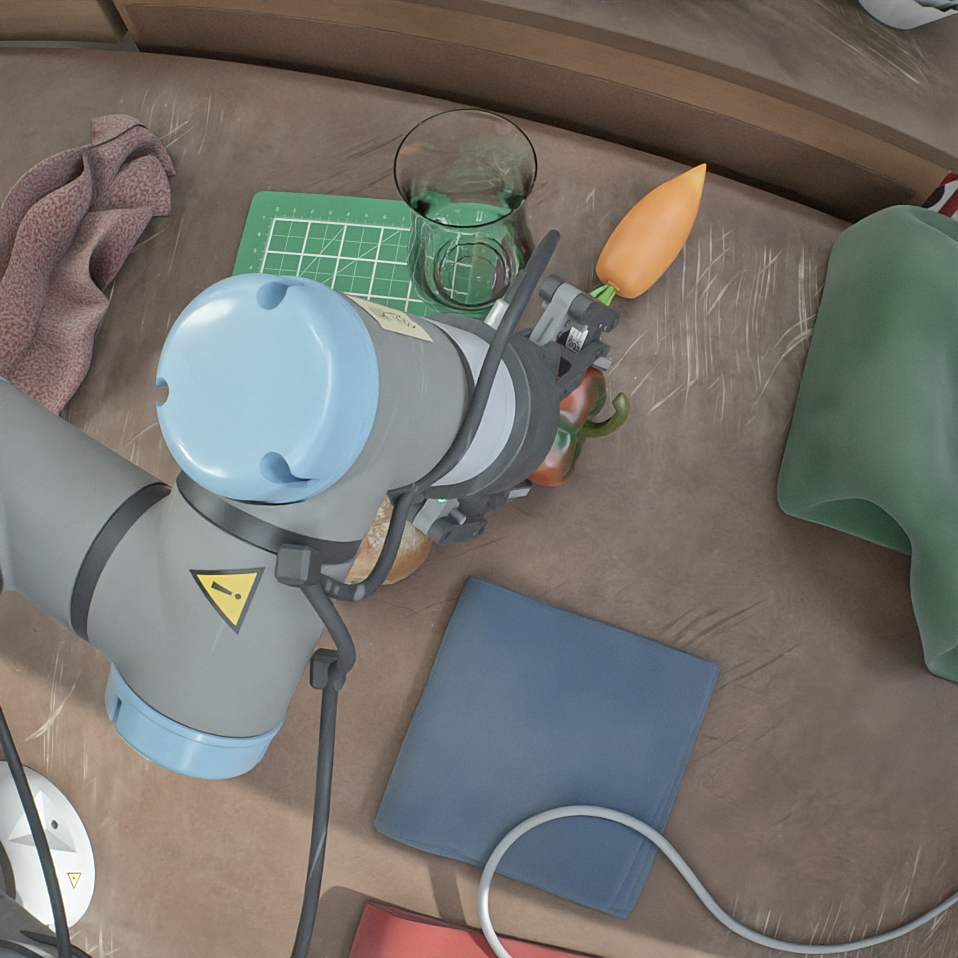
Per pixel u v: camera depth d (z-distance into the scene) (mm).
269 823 504
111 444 556
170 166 591
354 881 496
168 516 261
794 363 557
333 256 574
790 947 472
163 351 237
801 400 530
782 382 554
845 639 519
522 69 575
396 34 573
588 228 579
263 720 275
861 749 505
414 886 495
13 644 529
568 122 623
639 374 557
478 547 537
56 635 530
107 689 278
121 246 550
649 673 512
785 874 490
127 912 491
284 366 221
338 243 576
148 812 506
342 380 222
